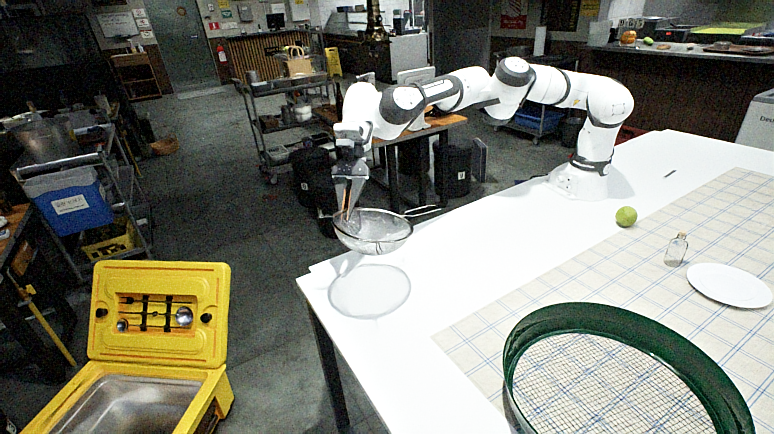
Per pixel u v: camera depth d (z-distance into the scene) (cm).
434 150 314.6
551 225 120.6
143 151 486.8
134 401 170.6
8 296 168.9
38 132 205.4
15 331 169.6
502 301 93.1
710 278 94.0
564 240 113.2
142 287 164.6
